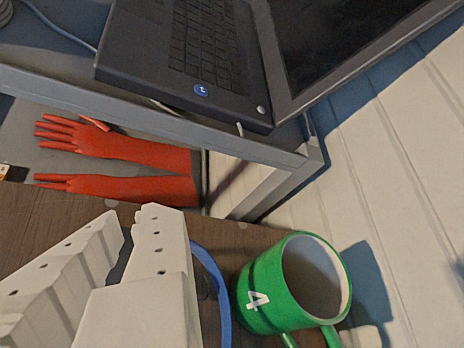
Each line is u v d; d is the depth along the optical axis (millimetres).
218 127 365
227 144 346
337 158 395
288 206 470
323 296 286
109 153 707
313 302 294
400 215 298
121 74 302
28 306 67
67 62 310
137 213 104
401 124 320
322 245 283
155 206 108
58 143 658
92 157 701
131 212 308
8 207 259
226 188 698
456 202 256
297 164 386
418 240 277
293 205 457
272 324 262
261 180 564
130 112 297
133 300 52
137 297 52
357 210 347
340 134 403
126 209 308
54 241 261
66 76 300
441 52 297
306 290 309
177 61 352
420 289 266
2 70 251
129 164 738
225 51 419
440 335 244
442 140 278
